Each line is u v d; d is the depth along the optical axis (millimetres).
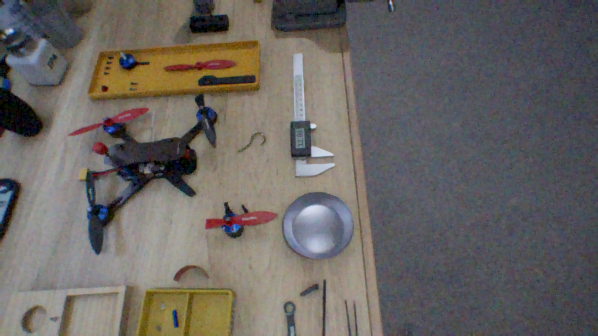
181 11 658
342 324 406
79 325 420
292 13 601
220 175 502
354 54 1754
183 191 487
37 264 465
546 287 1227
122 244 468
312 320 410
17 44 532
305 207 459
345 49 586
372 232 1359
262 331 409
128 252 463
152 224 477
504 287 1238
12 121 511
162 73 589
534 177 1404
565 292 1216
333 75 564
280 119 535
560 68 1622
